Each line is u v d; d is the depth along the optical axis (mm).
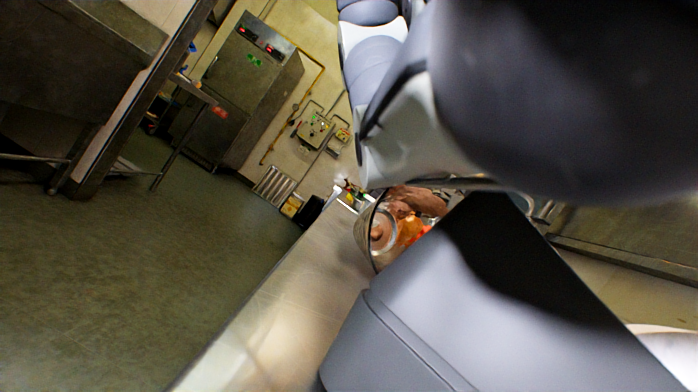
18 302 900
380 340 61
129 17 1415
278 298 92
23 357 784
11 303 885
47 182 1489
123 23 1416
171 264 1549
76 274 1122
